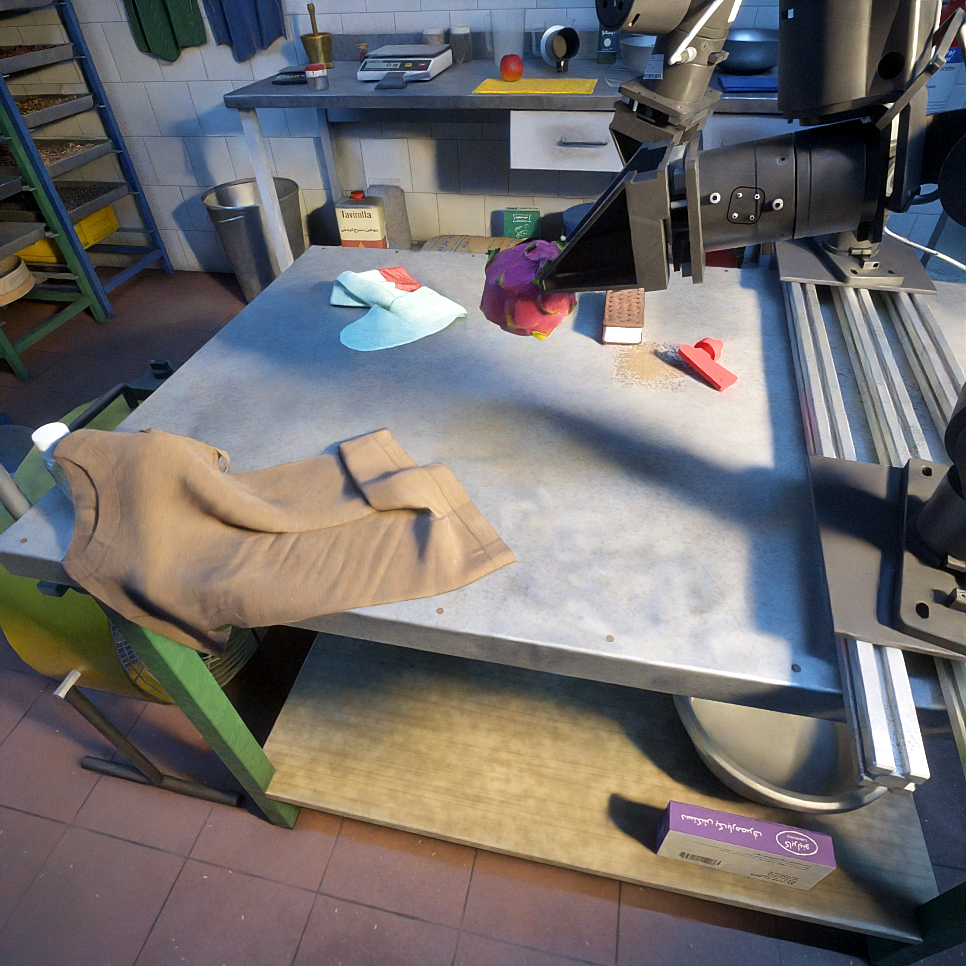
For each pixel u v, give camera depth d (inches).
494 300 18.25
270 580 19.23
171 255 114.83
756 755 38.21
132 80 94.38
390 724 40.70
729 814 31.90
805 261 32.57
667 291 33.56
